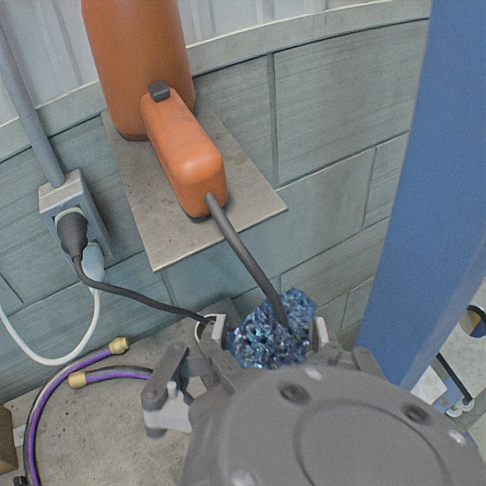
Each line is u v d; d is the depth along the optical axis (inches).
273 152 20.76
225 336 10.62
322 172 23.47
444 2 6.35
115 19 9.48
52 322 20.55
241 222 9.87
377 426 2.72
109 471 19.21
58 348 22.16
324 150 22.31
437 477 2.25
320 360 8.12
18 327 19.45
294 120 19.77
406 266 11.37
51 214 14.34
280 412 2.67
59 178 14.64
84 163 15.68
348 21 17.05
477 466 2.38
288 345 10.04
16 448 20.01
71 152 15.04
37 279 18.18
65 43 12.25
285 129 19.89
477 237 8.07
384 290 13.15
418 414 2.91
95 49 10.44
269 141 19.94
